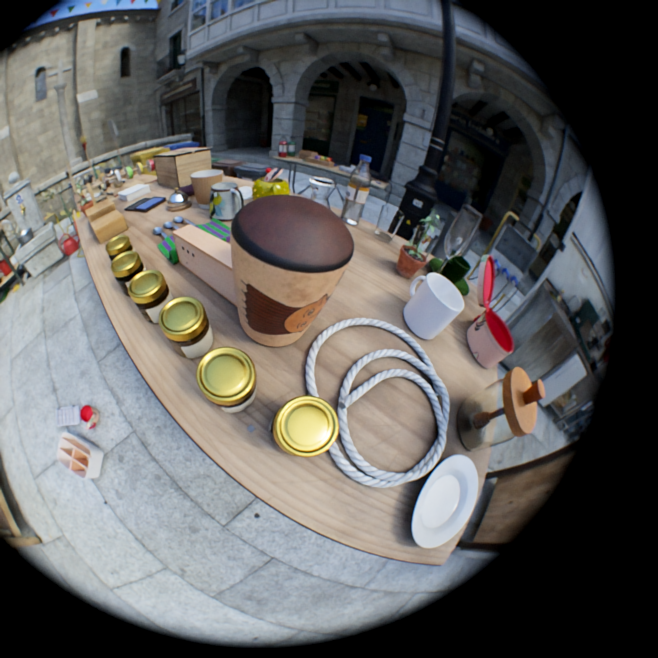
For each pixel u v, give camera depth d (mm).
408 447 159
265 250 145
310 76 2713
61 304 1319
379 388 223
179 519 477
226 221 516
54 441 562
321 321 301
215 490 621
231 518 518
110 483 524
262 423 198
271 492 141
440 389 192
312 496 135
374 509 111
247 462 166
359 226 544
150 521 431
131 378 983
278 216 149
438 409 178
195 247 299
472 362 228
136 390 938
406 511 95
